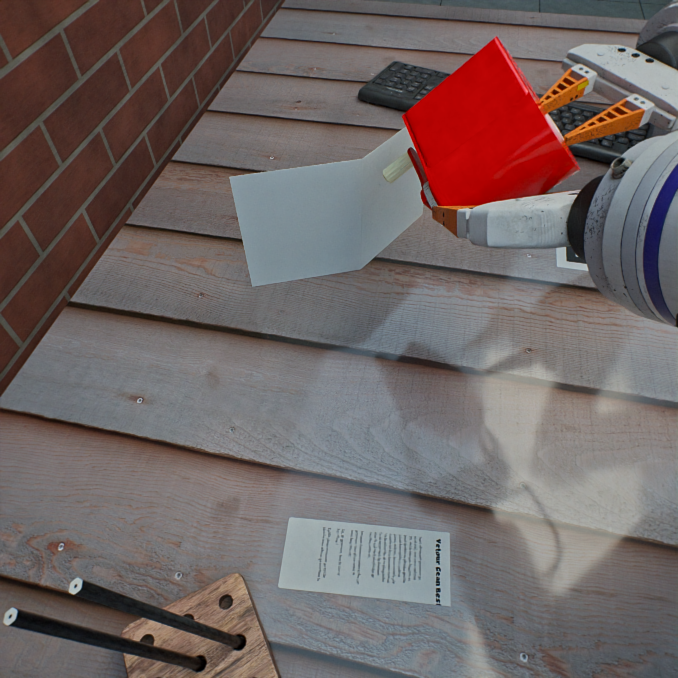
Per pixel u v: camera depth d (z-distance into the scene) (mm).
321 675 393
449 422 520
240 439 513
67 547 453
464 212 363
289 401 538
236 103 900
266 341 586
